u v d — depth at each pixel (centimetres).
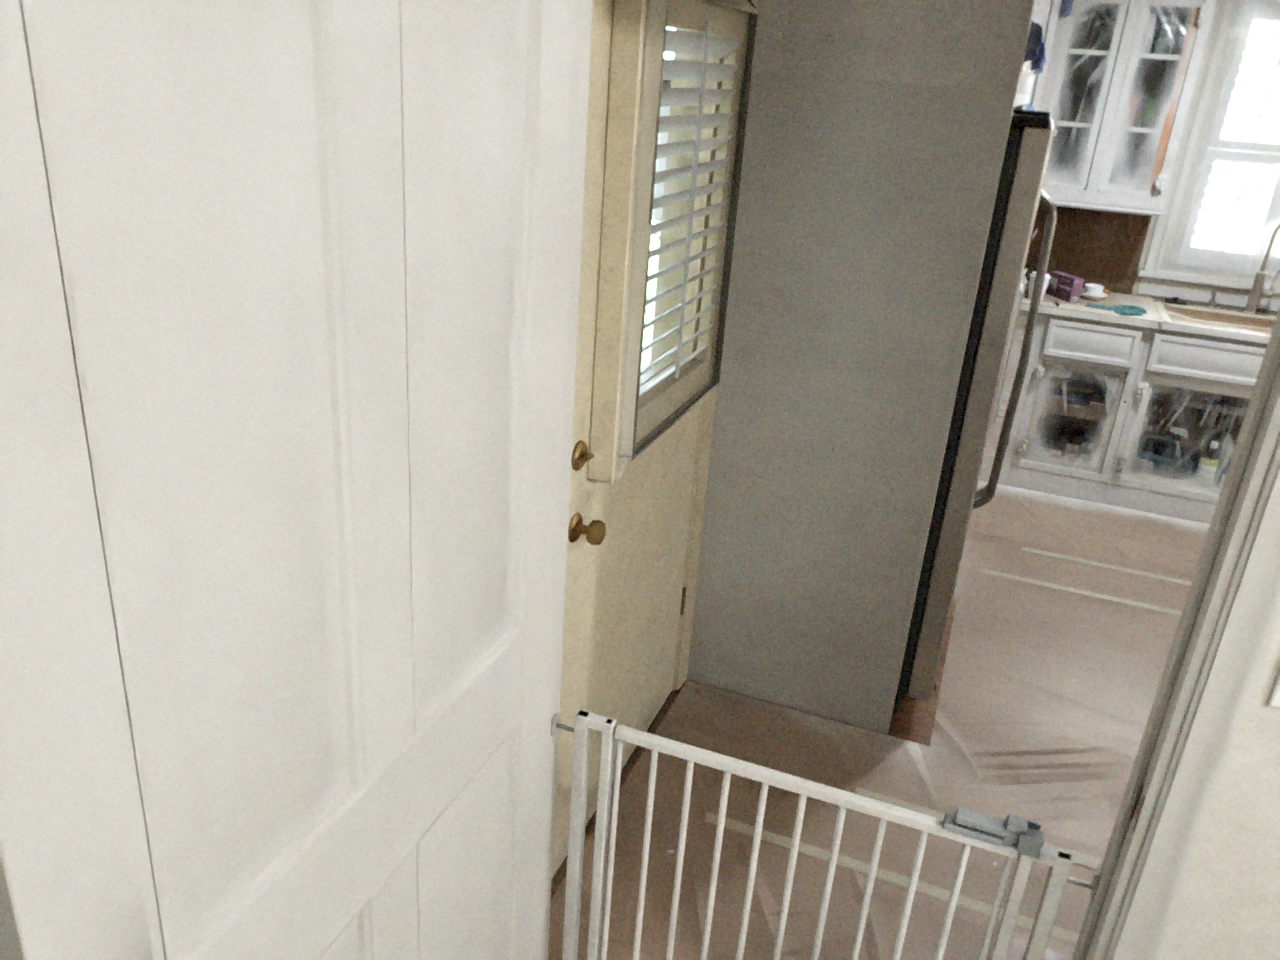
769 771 165.5
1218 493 468.3
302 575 94.5
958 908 240.3
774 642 306.3
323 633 99.7
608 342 195.1
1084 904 244.5
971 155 241.1
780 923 174.9
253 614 88.9
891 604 288.1
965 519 277.1
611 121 180.1
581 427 198.8
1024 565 417.7
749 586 302.9
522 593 144.4
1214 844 132.5
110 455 71.5
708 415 283.6
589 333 193.0
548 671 160.1
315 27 82.1
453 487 118.9
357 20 85.7
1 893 70.3
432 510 115.3
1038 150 240.1
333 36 83.3
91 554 70.5
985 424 266.4
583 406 197.6
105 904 78.6
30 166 60.5
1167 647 362.8
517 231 122.1
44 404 64.6
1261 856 130.7
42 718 69.4
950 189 245.3
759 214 264.1
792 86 250.4
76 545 69.2
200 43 70.9
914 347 261.3
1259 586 118.3
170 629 79.7
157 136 69.1
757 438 285.7
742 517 295.9
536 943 182.1
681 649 311.4
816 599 296.2
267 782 95.9
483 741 141.4
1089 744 305.0
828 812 268.7
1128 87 451.1
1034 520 462.2
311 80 83.3
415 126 97.9
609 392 198.7
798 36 245.9
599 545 222.9
